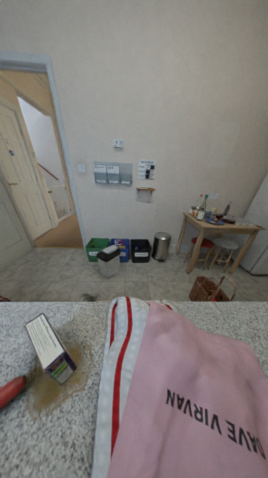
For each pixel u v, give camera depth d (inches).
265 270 66.79
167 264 75.09
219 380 6.87
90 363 8.21
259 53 44.06
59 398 6.88
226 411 5.95
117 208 70.91
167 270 70.23
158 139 55.50
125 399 6.32
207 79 46.79
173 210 72.68
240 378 7.30
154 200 69.32
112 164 59.66
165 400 6.00
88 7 38.30
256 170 63.33
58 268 67.35
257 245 66.00
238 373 7.50
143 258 73.23
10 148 73.32
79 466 5.31
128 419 5.64
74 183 63.19
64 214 134.33
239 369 7.77
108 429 5.62
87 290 55.59
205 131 54.64
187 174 63.17
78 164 59.01
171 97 48.90
